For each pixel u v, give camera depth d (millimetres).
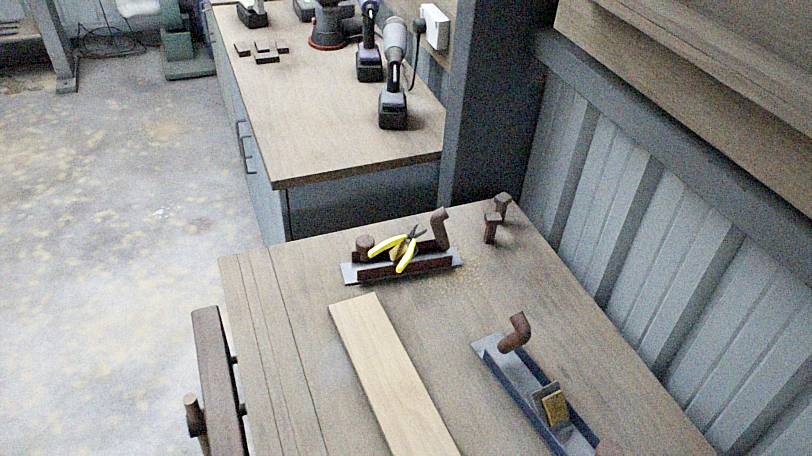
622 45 865
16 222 2454
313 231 1446
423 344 1005
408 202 1502
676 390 1060
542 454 864
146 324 2088
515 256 1182
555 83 1215
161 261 2326
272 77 1659
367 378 926
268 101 1557
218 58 2648
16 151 2831
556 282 1133
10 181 2656
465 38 1123
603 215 1155
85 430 1776
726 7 688
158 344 2026
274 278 1103
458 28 1142
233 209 2588
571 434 885
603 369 984
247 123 1794
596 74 981
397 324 1035
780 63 624
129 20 3640
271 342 992
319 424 884
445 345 1006
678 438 895
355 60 1767
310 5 1934
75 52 3643
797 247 699
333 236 1200
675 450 880
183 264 2320
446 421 897
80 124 3037
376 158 1383
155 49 3730
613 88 948
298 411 897
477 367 975
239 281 1093
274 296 1070
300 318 1034
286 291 1080
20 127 2988
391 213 1505
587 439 874
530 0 1098
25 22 3199
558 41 1072
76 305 2137
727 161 797
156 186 2682
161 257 2343
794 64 625
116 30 3598
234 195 2662
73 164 2776
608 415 919
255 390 921
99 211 2533
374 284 1105
